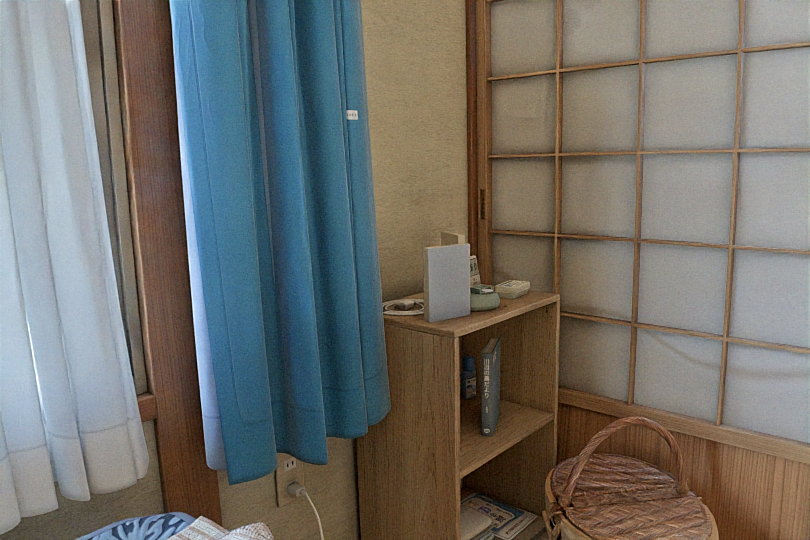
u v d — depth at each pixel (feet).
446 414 4.357
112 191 3.544
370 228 4.246
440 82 5.505
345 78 3.983
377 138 4.995
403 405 4.630
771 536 4.636
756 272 4.518
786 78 4.203
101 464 3.078
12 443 2.910
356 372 4.082
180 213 3.746
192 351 3.894
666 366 5.076
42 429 2.902
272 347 3.866
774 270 4.434
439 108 5.529
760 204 4.435
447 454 4.405
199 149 3.352
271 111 3.570
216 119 3.340
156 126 3.579
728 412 4.790
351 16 3.968
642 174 4.971
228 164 3.383
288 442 3.910
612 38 4.980
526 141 5.646
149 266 3.632
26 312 2.930
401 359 4.575
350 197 4.060
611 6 4.945
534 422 5.240
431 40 5.363
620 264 5.219
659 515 4.331
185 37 3.279
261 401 3.607
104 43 3.384
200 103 3.324
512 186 5.814
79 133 2.948
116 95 3.464
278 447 3.948
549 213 5.597
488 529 5.237
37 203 2.797
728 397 4.776
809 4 4.040
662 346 5.075
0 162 2.702
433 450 4.491
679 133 4.744
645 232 5.037
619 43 4.948
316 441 3.742
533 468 5.641
